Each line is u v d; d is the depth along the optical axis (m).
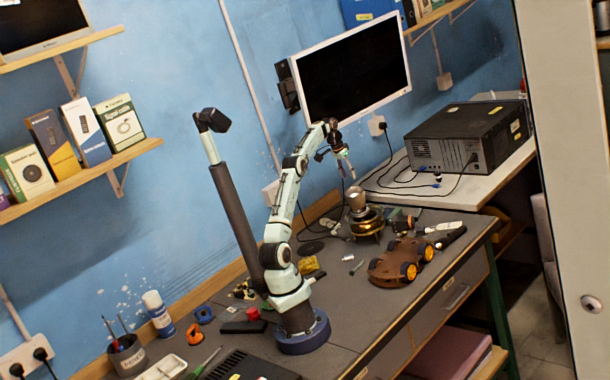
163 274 2.118
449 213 2.251
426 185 2.479
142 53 2.006
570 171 0.253
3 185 1.735
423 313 1.929
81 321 1.923
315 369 1.656
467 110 2.659
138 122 1.836
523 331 2.740
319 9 2.553
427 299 1.856
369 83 2.151
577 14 0.221
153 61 2.036
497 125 2.413
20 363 1.761
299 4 2.473
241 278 2.281
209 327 2.027
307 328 1.741
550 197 0.266
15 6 1.567
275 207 1.744
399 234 2.179
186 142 2.146
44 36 1.624
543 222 2.341
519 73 3.782
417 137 2.548
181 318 2.141
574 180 0.254
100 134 1.725
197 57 2.154
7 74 1.723
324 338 1.748
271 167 2.427
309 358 1.709
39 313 1.830
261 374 1.599
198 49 2.155
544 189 0.266
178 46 2.098
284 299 1.683
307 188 2.574
